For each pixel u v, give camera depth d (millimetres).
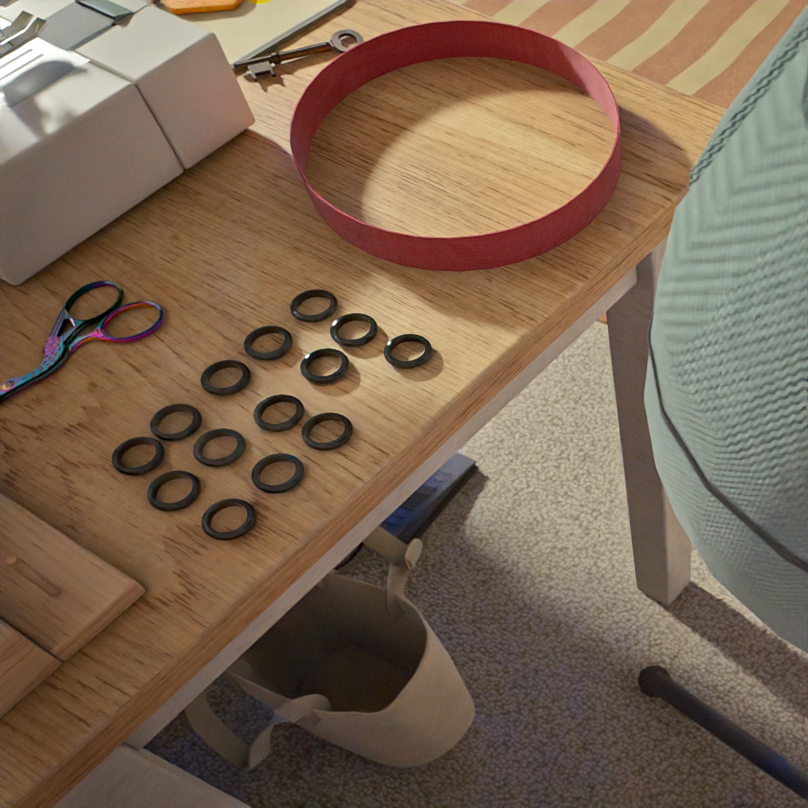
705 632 1283
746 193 257
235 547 530
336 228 634
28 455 559
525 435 1434
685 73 1811
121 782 560
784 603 306
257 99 705
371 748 1093
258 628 611
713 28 1874
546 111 697
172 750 1211
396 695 1243
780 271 243
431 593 1312
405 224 644
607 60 1830
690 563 1267
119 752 543
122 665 497
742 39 1858
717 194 277
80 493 546
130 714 495
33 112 587
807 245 234
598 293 639
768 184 248
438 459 669
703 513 310
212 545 530
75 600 500
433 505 1352
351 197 657
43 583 489
